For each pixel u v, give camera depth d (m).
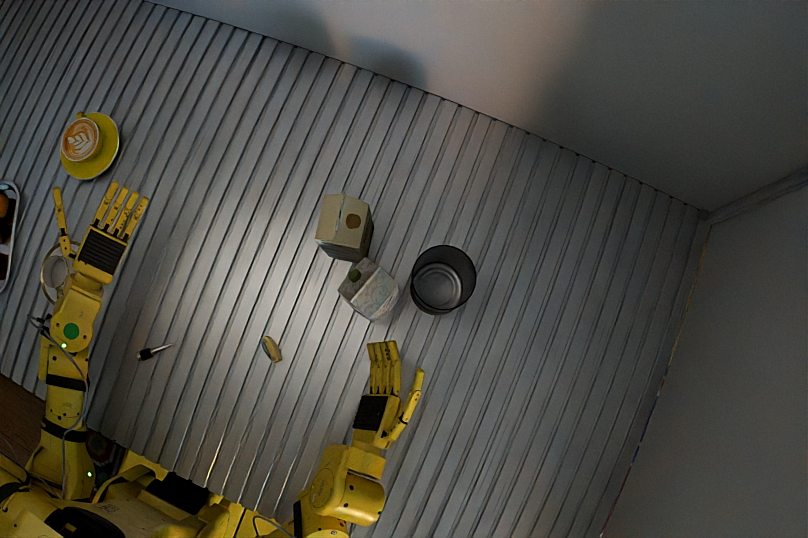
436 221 1.239
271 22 1.194
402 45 1.092
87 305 0.999
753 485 0.728
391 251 1.220
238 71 1.265
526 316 1.206
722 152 0.955
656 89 0.873
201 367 1.192
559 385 1.190
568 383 1.191
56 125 1.253
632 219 1.230
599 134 1.115
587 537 1.153
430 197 1.233
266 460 1.171
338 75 1.275
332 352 1.197
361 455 0.960
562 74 0.961
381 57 1.177
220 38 1.274
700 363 1.057
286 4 1.090
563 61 0.920
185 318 1.203
